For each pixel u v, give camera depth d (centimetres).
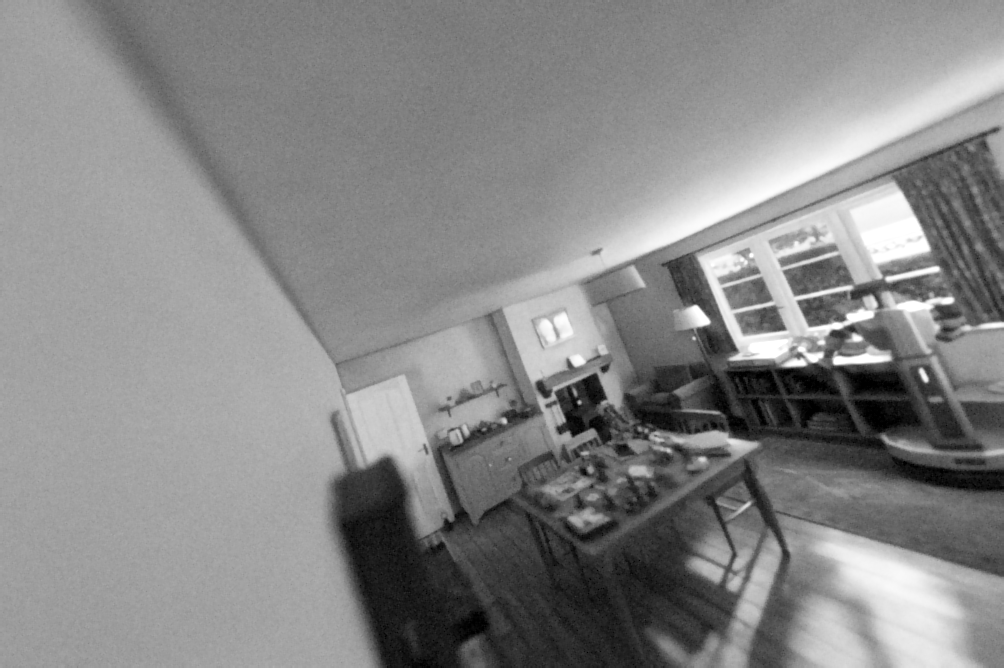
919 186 220.8
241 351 36.8
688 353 408.8
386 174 62.0
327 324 167.7
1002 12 86.3
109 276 17.6
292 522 34.5
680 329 363.9
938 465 198.9
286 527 32.2
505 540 302.5
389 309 185.2
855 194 250.3
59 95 18.6
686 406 361.9
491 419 419.8
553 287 396.2
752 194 234.6
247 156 46.6
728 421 375.1
